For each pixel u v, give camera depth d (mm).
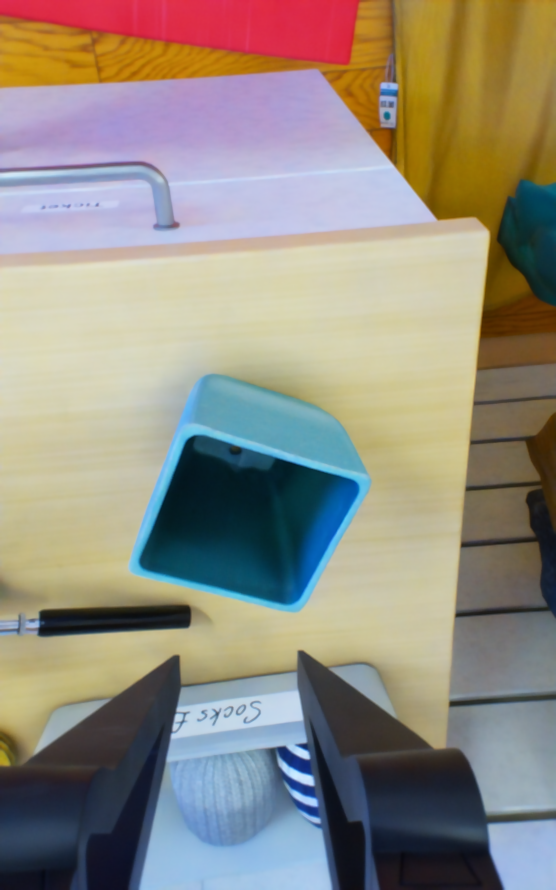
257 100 787
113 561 455
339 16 457
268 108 745
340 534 339
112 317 371
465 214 1138
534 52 1028
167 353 383
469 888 119
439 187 1115
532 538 847
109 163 418
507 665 699
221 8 450
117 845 161
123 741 154
